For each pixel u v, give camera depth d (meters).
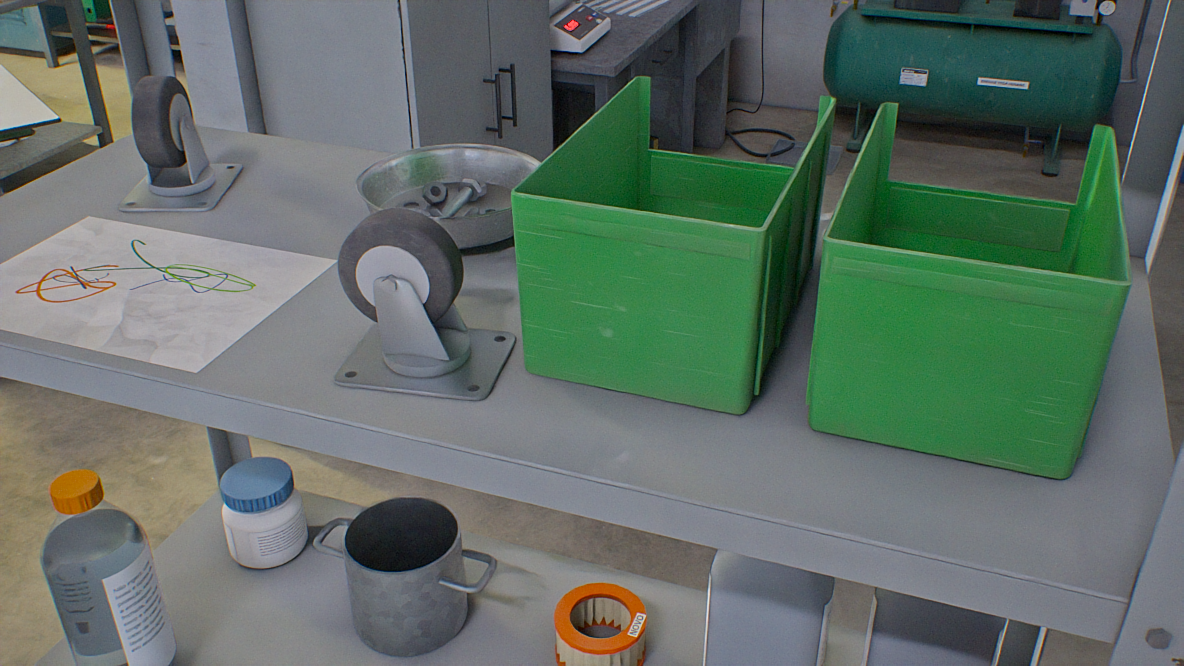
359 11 2.387
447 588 1.059
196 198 0.924
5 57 6.305
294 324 0.746
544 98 3.162
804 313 0.755
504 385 0.679
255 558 1.171
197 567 1.187
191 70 2.552
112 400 0.715
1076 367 0.556
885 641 0.934
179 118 0.904
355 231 0.654
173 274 0.810
